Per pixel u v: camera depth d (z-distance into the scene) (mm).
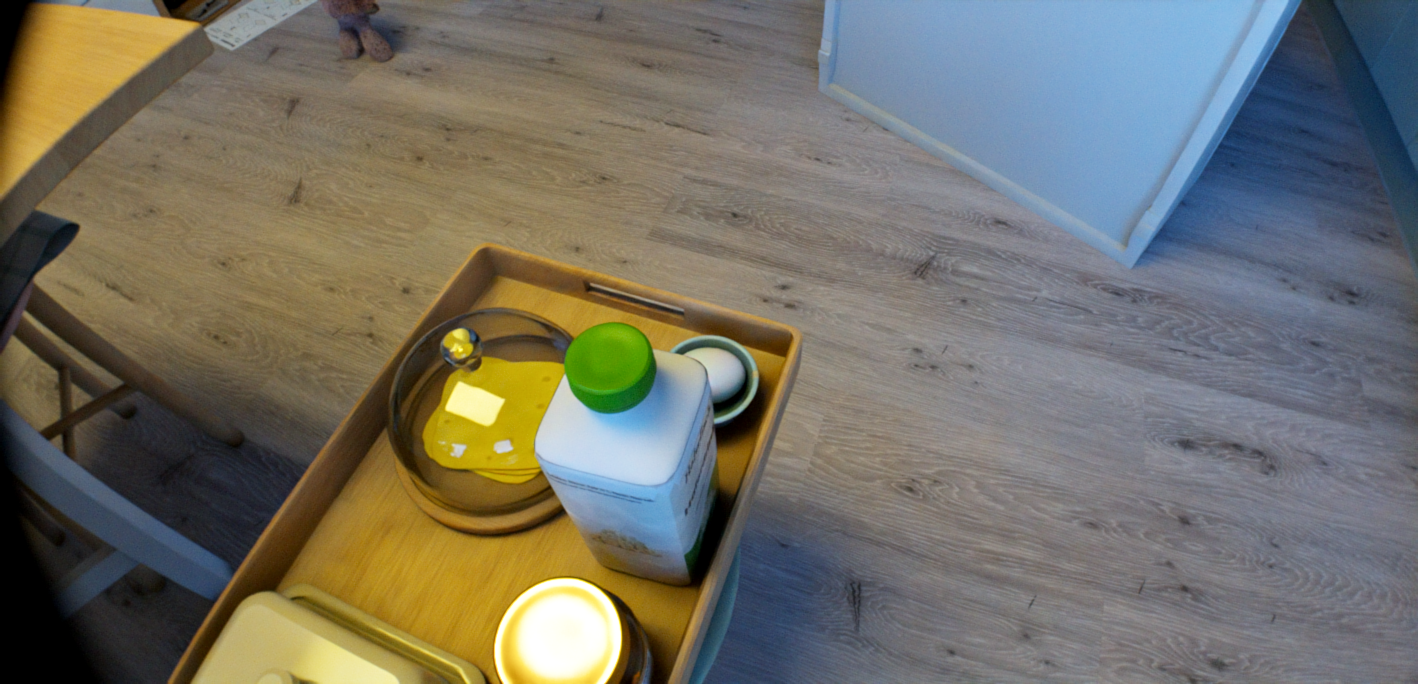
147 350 1063
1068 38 1083
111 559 666
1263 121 1536
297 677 336
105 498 629
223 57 1632
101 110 295
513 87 1538
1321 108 1586
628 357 299
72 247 1208
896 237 1264
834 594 864
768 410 479
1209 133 986
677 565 398
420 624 414
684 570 409
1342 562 880
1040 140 1232
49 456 556
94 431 959
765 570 881
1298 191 1381
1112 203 1197
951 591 868
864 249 1243
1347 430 1016
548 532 457
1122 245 1229
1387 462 978
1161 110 1039
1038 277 1210
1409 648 792
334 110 1482
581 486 326
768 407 482
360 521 455
